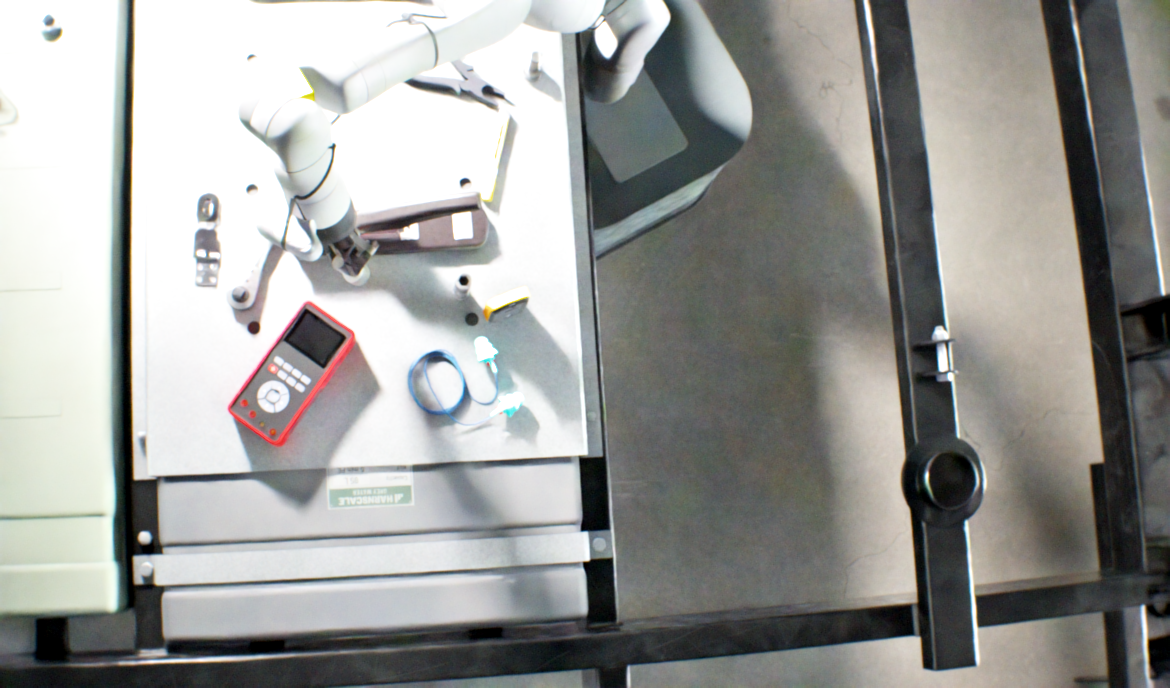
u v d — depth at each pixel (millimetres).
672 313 2358
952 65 2546
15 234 1637
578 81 1889
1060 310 2492
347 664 1595
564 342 1733
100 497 1600
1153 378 1862
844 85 2497
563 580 1685
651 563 2272
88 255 1650
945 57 2547
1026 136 2547
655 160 2077
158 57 1705
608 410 2307
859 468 2366
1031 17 2600
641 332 2342
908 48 1827
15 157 1653
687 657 1671
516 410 1689
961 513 1712
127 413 1699
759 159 2439
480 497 1685
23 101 1669
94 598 1577
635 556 2270
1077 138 1963
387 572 1648
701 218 2399
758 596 2293
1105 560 2308
